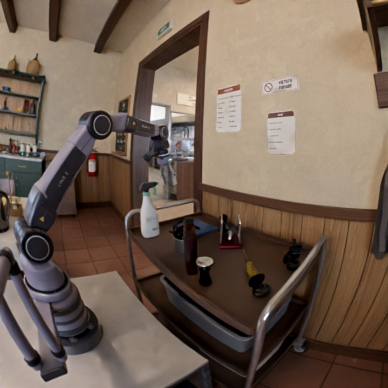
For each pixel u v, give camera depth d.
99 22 2.277
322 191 0.706
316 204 0.712
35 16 1.652
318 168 0.736
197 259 0.477
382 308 0.344
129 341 0.204
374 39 0.492
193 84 4.710
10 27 1.419
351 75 0.684
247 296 0.395
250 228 0.914
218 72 1.241
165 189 3.877
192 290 0.396
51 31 1.973
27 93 1.913
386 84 0.566
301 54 0.854
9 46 1.561
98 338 0.161
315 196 0.722
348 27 0.700
